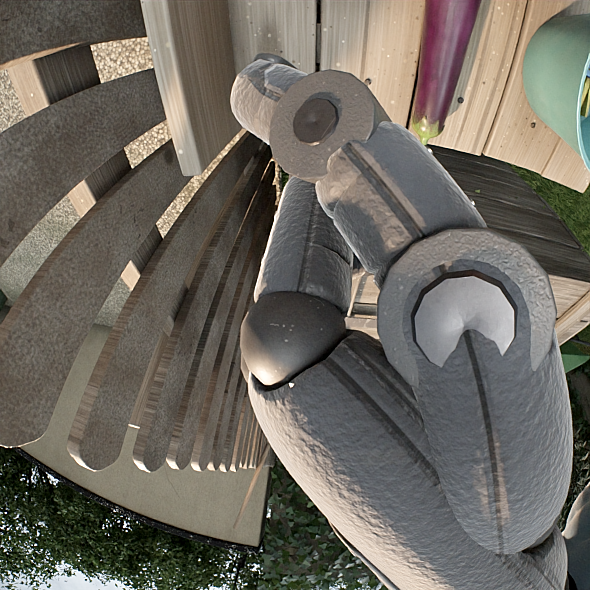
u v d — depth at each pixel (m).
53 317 0.153
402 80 0.183
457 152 0.700
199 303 0.443
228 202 0.730
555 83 0.099
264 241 0.995
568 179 0.207
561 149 0.182
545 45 0.091
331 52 0.173
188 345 0.408
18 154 0.098
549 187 0.853
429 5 0.106
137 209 0.247
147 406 0.309
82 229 0.175
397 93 0.195
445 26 0.112
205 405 0.518
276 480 1.826
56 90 0.118
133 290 0.278
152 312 0.300
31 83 0.098
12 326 0.115
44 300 0.143
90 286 0.193
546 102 0.123
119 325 0.248
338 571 1.376
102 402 0.207
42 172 0.122
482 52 0.138
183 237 0.362
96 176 0.197
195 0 0.096
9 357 0.111
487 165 0.664
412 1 0.119
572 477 1.340
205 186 0.423
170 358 0.354
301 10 0.141
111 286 0.222
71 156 0.145
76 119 0.137
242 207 0.638
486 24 0.114
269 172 0.914
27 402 0.122
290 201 0.051
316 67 0.205
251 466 0.993
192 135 0.150
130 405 0.253
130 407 0.253
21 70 0.086
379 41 0.157
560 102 0.104
